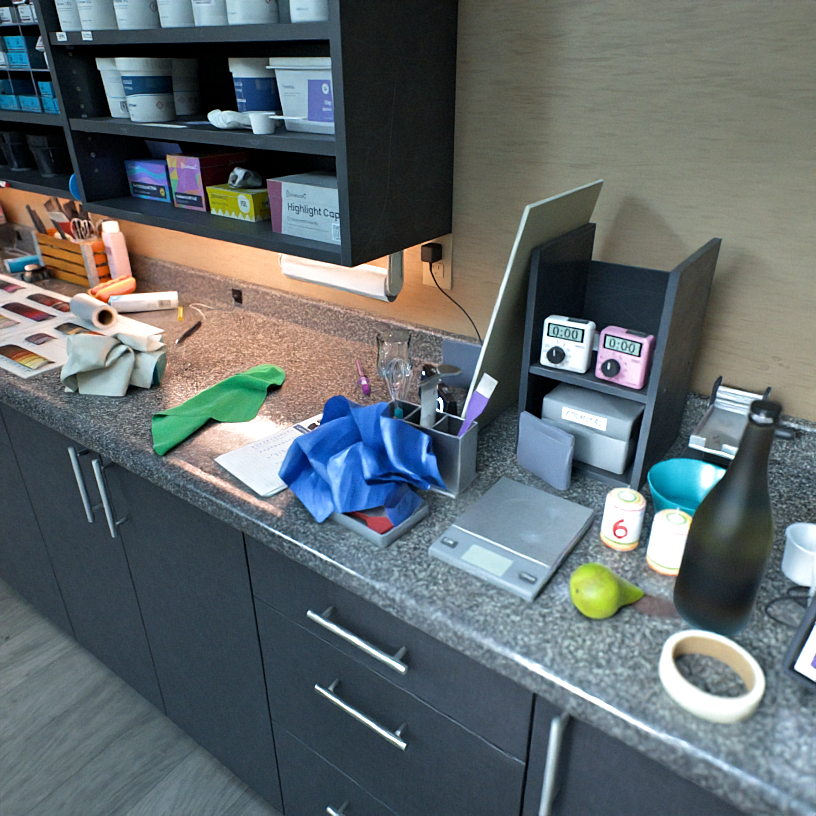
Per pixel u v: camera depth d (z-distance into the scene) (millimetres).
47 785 1536
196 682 1375
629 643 730
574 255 1031
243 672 1216
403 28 1016
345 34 922
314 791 1228
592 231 1065
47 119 1524
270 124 1087
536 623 756
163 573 1262
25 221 2296
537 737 785
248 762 1370
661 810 708
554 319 965
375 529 894
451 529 882
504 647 725
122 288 1790
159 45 1332
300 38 962
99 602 1547
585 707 675
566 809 804
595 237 1120
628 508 834
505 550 844
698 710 647
